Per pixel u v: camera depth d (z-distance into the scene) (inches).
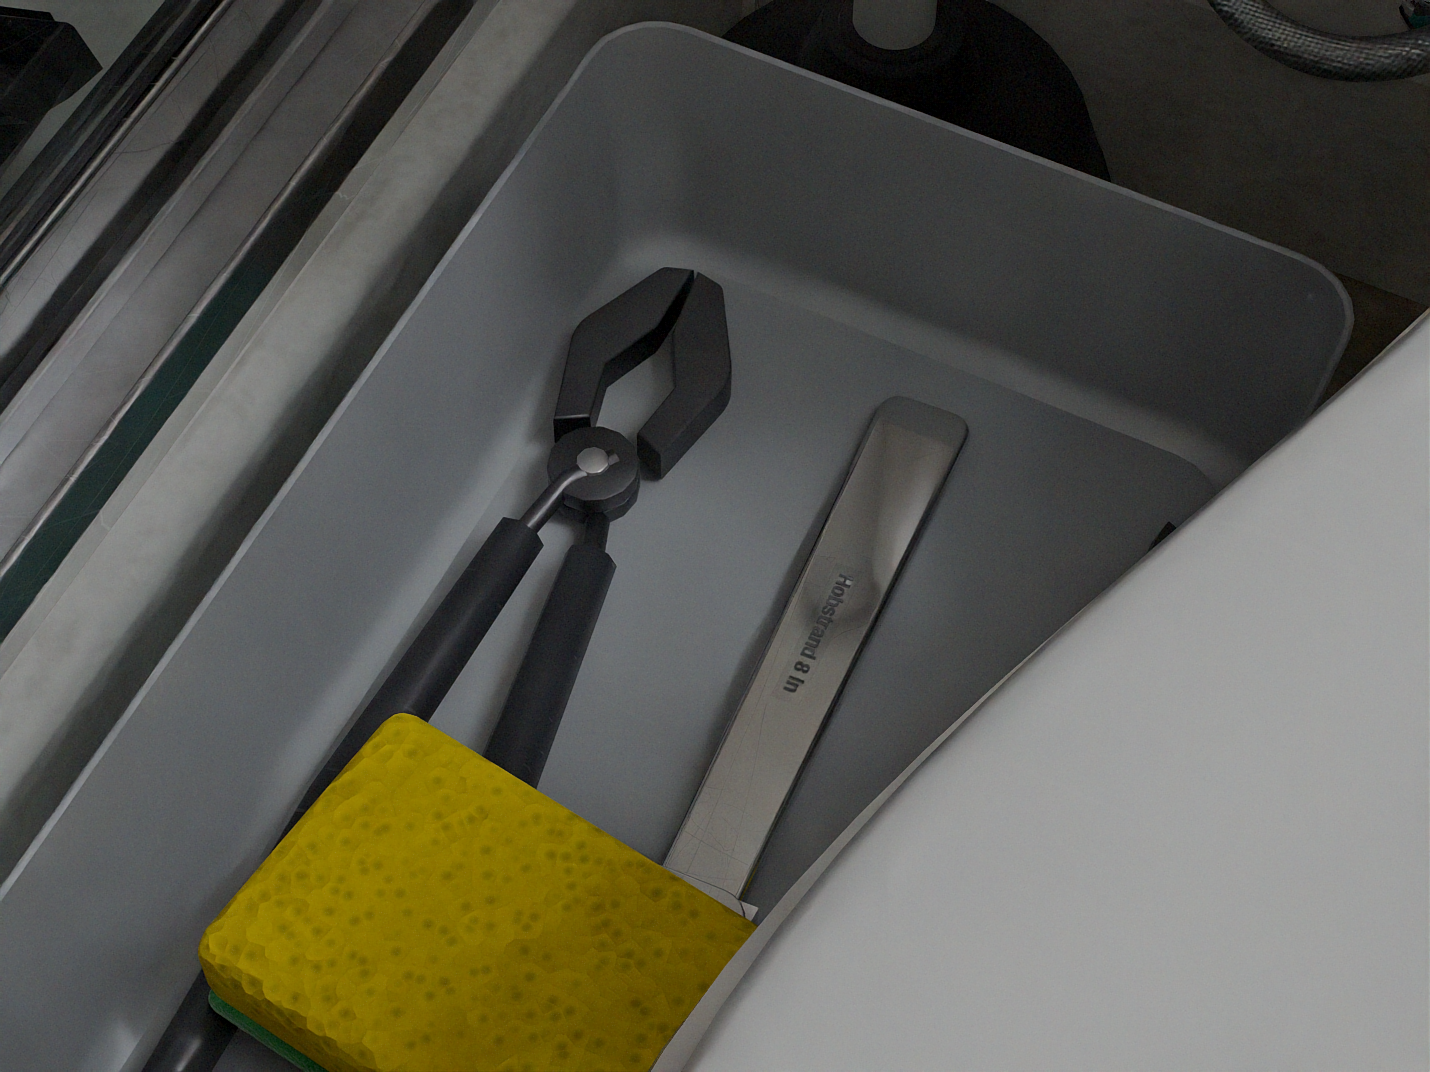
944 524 27.30
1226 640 12.66
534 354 27.86
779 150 27.67
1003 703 12.56
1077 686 12.55
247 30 29.81
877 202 27.56
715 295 28.06
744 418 27.96
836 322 28.61
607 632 26.63
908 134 26.76
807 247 28.44
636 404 28.05
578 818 23.49
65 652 26.96
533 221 26.92
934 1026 11.66
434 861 23.23
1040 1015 11.68
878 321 28.54
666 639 26.59
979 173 26.69
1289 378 26.52
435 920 22.94
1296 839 12.15
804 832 25.51
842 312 28.63
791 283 28.78
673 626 26.67
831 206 27.88
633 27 27.15
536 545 26.63
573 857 23.23
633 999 22.54
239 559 23.89
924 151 26.82
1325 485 13.12
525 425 27.85
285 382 28.77
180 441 28.27
